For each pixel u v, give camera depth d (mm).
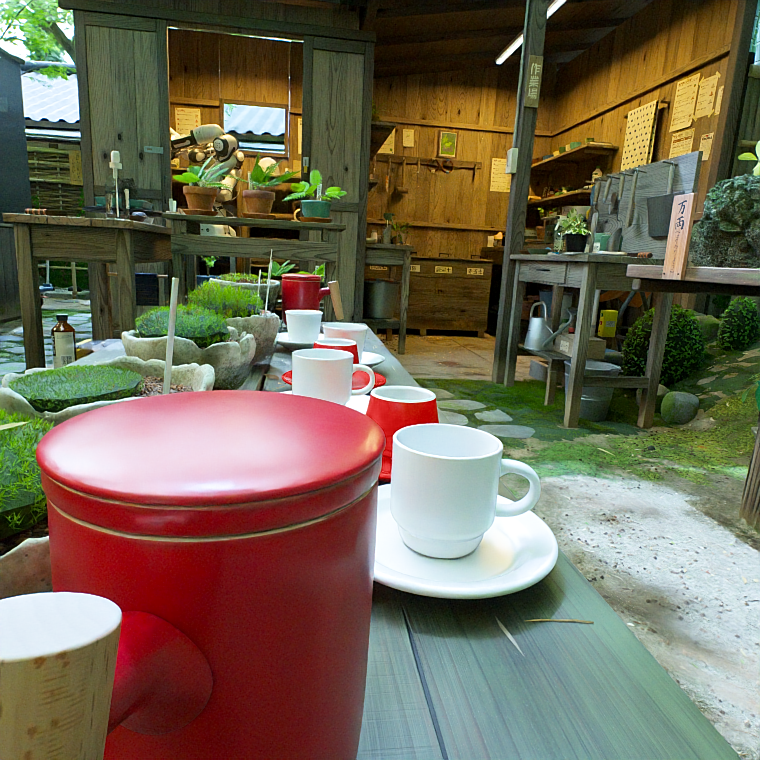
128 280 1860
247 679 123
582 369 2335
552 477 1818
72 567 122
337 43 3453
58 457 124
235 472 118
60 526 123
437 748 194
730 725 850
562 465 1926
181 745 124
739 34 2966
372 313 3984
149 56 3338
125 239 1831
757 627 1093
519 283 2994
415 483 287
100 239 1830
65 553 123
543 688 224
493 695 219
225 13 3362
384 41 4107
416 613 268
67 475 116
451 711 210
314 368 522
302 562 124
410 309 4986
